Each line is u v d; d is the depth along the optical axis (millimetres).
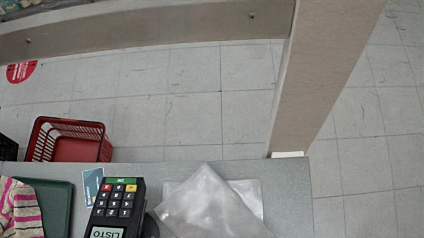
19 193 637
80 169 712
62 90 1936
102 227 503
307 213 637
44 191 694
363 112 1719
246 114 1772
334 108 1743
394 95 1741
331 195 1567
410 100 1720
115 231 497
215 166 692
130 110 1839
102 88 1912
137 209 542
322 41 334
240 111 1781
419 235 1424
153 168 701
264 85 1829
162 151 1731
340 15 292
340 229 1497
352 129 1688
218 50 1942
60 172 713
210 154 1704
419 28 1913
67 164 719
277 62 1879
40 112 1892
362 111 1722
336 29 313
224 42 1960
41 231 649
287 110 499
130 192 565
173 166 699
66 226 656
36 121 1607
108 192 562
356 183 1576
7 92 1983
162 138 1759
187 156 1710
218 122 1768
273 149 678
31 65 2045
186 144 1735
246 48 1932
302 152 689
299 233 623
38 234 641
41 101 1922
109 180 585
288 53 361
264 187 666
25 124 1870
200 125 1770
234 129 1745
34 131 1590
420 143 1616
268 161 686
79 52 361
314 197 1573
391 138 1646
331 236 1488
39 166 723
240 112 1779
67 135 1759
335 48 345
